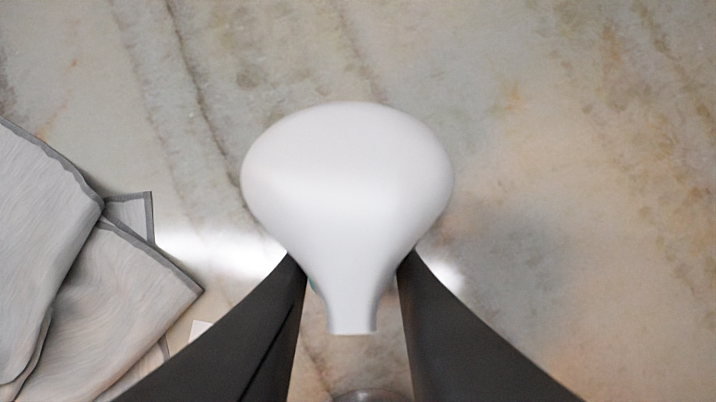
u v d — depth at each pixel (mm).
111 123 281
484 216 276
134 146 279
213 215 275
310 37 289
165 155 279
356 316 99
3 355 251
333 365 265
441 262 273
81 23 289
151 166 278
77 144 279
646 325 269
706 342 268
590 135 283
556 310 270
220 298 269
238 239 273
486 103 285
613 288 272
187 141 280
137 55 286
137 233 272
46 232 259
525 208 277
